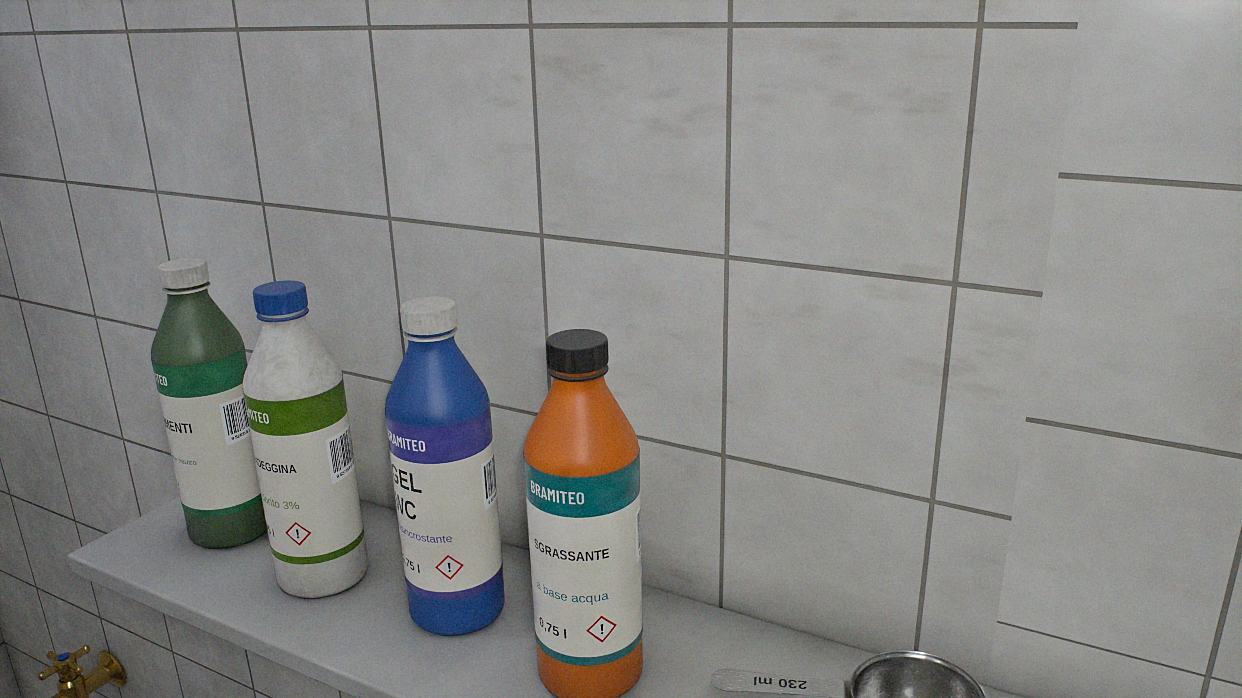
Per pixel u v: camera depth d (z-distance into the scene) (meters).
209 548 0.847
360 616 0.750
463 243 0.764
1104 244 0.536
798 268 0.631
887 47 0.559
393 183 0.780
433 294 0.797
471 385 0.676
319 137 0.804
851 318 0.624
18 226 1.077
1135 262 0.531
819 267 0.624
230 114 0.848
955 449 0.618
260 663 1.119
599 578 0.613
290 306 0.706
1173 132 0.502
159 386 0.798
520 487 0.819
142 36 0.873
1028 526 0.610
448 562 0.697
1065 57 0.516
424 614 0.720
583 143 0.681
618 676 0.646
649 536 0.766
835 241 0.613
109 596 1.253
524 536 0.835
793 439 0.674
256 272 0.899
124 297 1.018
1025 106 0.533
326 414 0.727
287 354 0.710
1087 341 0.557
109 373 1.080
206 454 0.809
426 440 0.663
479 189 0.739
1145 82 0.501
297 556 0.755
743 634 0.717
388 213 0.793
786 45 0.588
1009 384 0.587
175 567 0.820
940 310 0.594
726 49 0.607
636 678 0.663
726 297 0.664
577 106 0.673
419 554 0.700
